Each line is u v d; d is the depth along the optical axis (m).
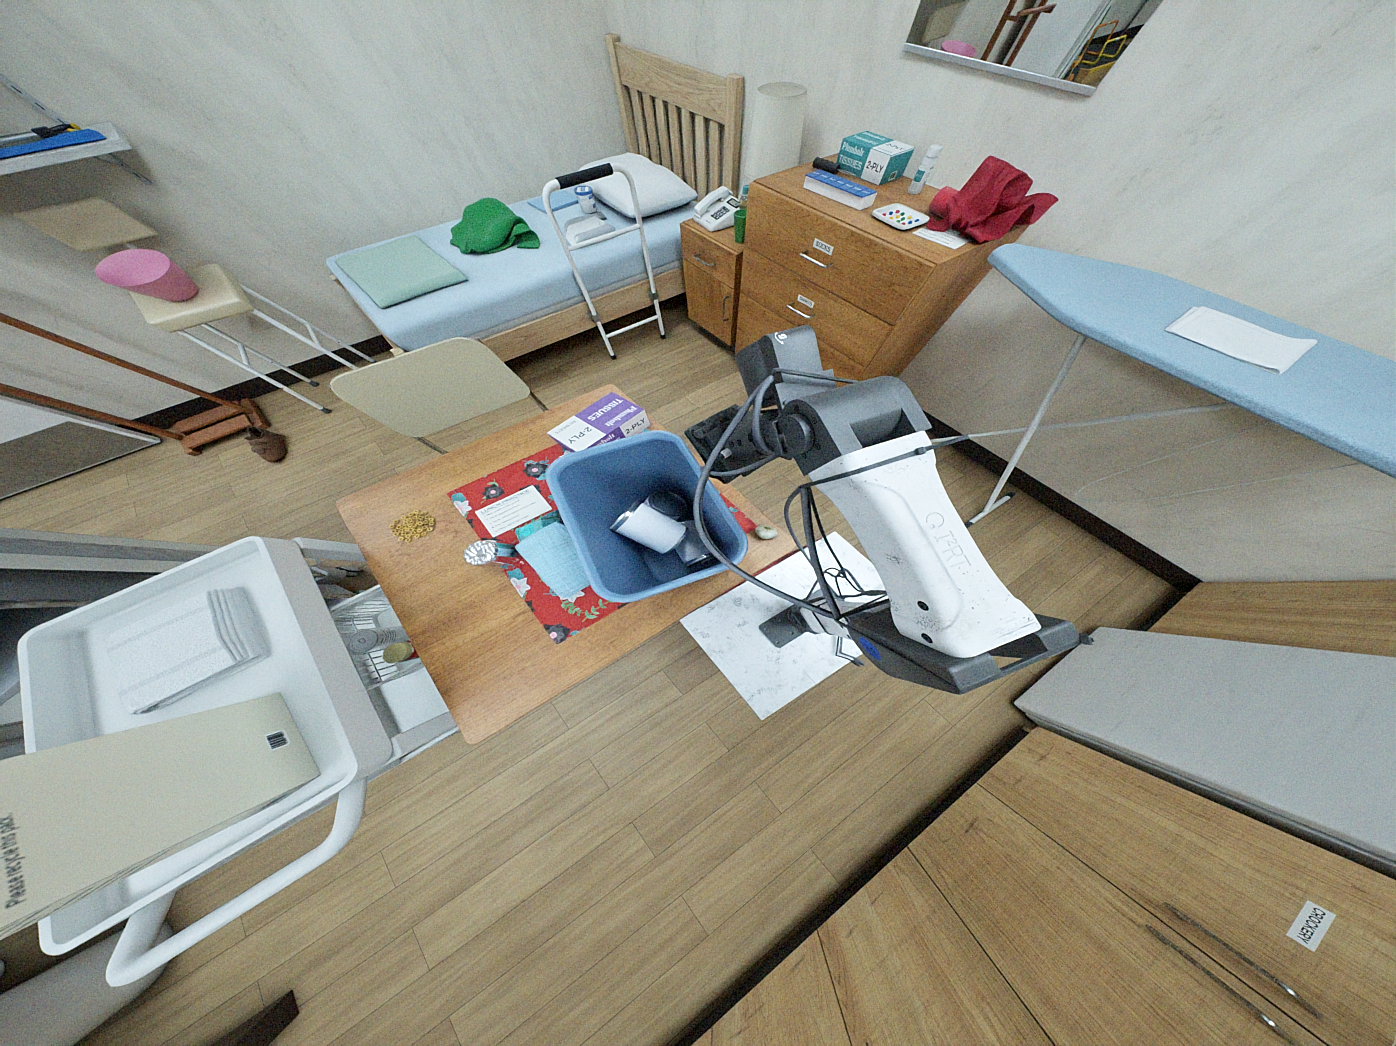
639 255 1.462
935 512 0.173
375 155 1.294
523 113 1.400
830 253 0.954
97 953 0.842
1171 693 0.842
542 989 0.871
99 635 0.519
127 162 1.056
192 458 1.600
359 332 1.754
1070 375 1.046
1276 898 0.521
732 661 0.581
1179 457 0.996
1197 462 0.975
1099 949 0.570
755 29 0.999
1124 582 1.291
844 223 0.880
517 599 0.590
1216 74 0.586
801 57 0.969
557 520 0.620
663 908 0.931
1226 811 0.635
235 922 0.931
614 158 1.469
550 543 0.589
